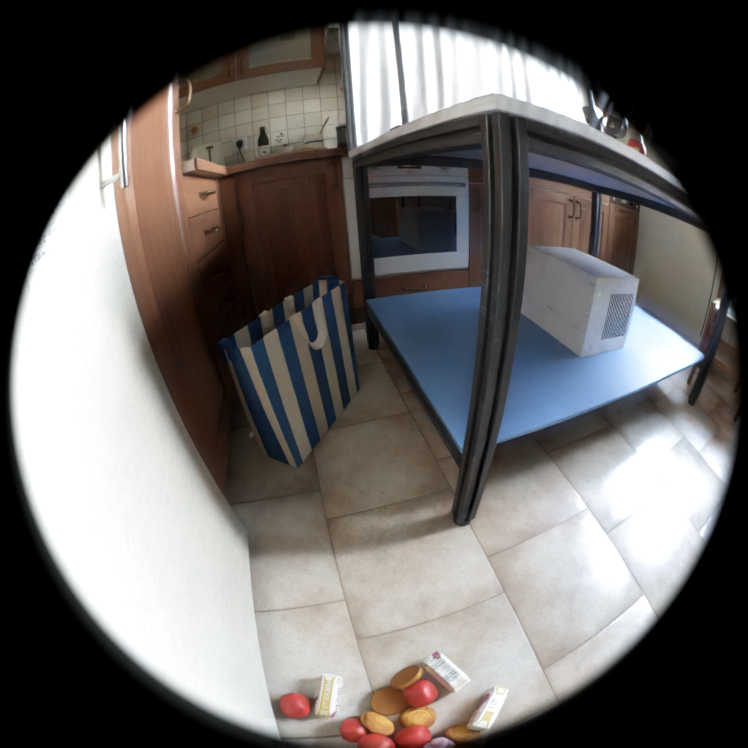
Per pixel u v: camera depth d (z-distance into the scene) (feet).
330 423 3.463
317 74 3.567
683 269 4.477
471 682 1.361
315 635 1.744
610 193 3.688
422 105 3.049
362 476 2.940
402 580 2.096
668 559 1.641
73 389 0.689
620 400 3.451
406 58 2.547
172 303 1.940
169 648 0.699
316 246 4.418
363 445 3.259
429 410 2.635
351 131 3.061
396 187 4.171
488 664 1.455
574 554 2.023
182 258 2.175
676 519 1.925
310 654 1.616
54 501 0.483
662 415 3.105
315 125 4.659
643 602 1.438
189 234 2.339
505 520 2.418
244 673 1.128
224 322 3.534
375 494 2.768
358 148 2.806
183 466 1.493
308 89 4.124
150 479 1.108
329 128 4.763
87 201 0.684
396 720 1.176
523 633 1.596
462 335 3.347
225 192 3.583
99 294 0.874
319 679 1.377
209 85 2.889
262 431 2.860
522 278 1.316
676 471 2.371
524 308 3.681
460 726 1.040
